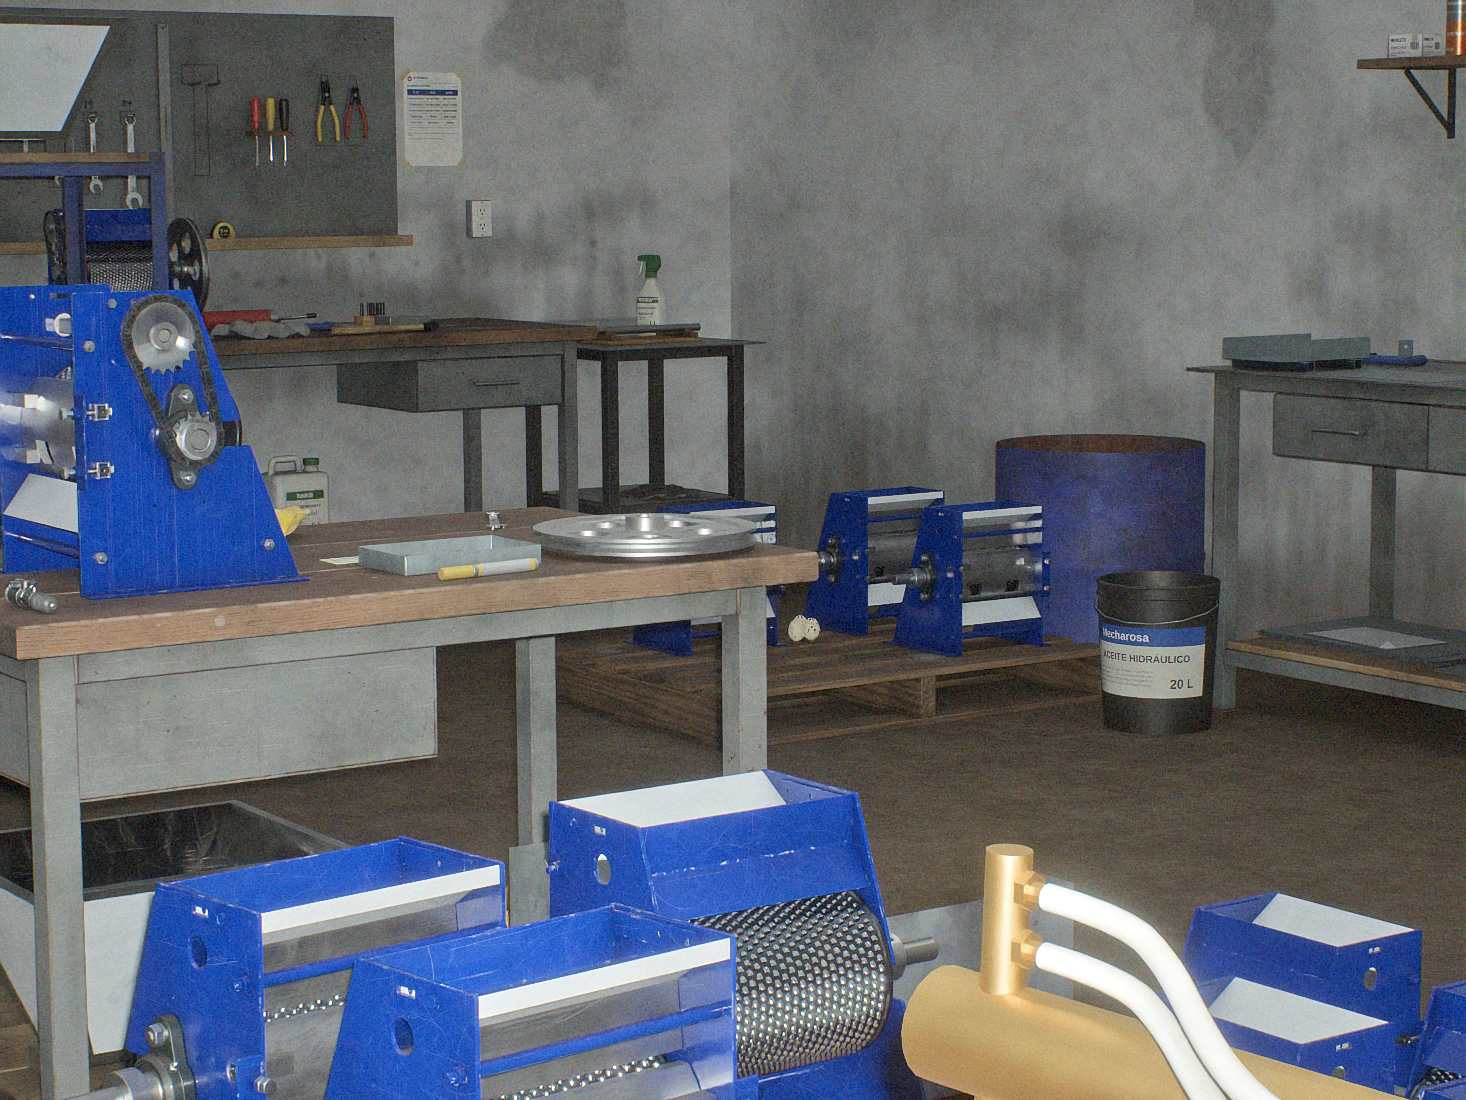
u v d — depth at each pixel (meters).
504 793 6.612
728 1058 2.427
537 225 9.948
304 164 9.422
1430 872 5.819
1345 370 7.329
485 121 9.799
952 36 9.287
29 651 3.408
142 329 3.583
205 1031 2.570
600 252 10.094
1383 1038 3.503
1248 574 8.384
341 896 2.736
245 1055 2.528
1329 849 6.020
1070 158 8.873
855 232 9.778
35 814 3.514
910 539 8.025
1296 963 3.919
